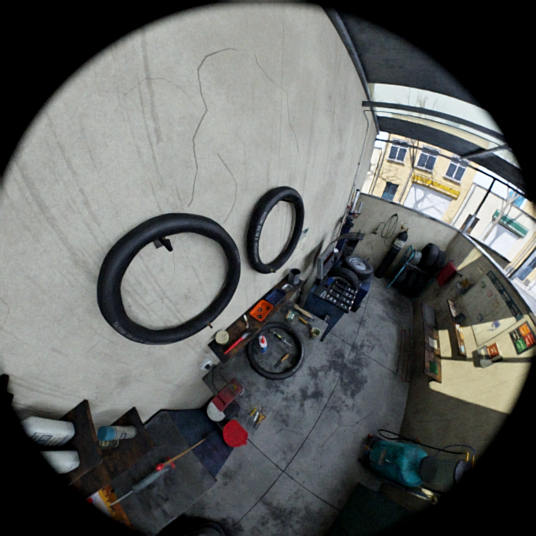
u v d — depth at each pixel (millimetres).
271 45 210
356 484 729
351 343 1998
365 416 1254
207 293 637
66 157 120
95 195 198
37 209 115
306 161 713
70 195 158
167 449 569
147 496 318
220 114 294
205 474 498
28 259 126
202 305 647
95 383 330
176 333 507
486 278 847
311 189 920
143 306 413
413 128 1142
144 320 434
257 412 823
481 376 535
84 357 284
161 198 318
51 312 189
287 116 449
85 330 275
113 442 347
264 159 503
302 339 1250
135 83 127
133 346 431
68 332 234
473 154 757
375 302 2596
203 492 418
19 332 122
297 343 1182
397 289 2724
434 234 1981
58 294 197
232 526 492
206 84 216
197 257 506
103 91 99
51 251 163
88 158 153
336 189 1330
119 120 155
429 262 1927
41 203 118
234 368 1058
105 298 252
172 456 544
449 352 1056
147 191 283
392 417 1176
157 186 295
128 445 377
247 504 673
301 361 1052
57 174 122
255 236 598
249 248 635
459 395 653
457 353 934
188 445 615
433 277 2039
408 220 2243
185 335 536
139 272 360
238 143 389
